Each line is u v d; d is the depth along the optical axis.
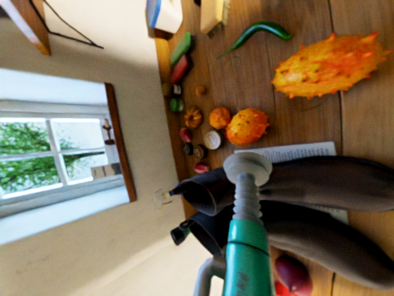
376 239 0.141
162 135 0.526
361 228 0.152
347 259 0.132
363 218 0.150
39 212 0.391
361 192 0.117
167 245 0.523
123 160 0.404
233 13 0.245
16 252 0.256
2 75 0.268
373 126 0.132
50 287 0.287
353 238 0.141
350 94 0.142
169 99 0.528
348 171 0.128
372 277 0.115
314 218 0.178
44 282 0.281
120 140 0.399
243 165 0.085
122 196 0.484
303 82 0.130
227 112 0.305
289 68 0.135
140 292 0.342
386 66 0.116
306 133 0.190
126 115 0.432
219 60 0.307
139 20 0.456
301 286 0.191
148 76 0.485
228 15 0.256
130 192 0.415
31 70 0.280
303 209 0.198
